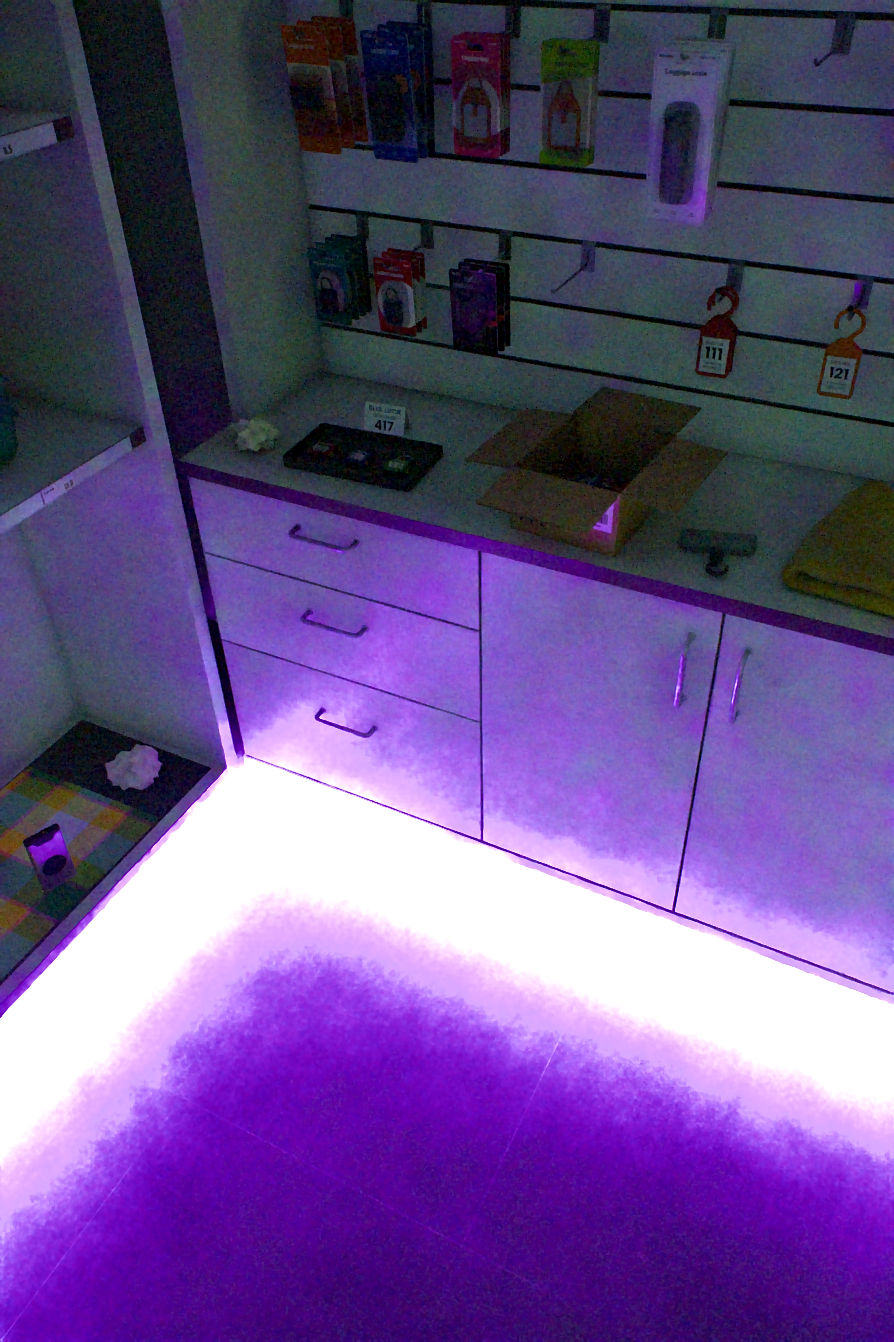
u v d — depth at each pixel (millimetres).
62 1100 1963
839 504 1741
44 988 2150
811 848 1828
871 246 1648
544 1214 1783
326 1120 1918
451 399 2154
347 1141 1887
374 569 1927
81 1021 2089
